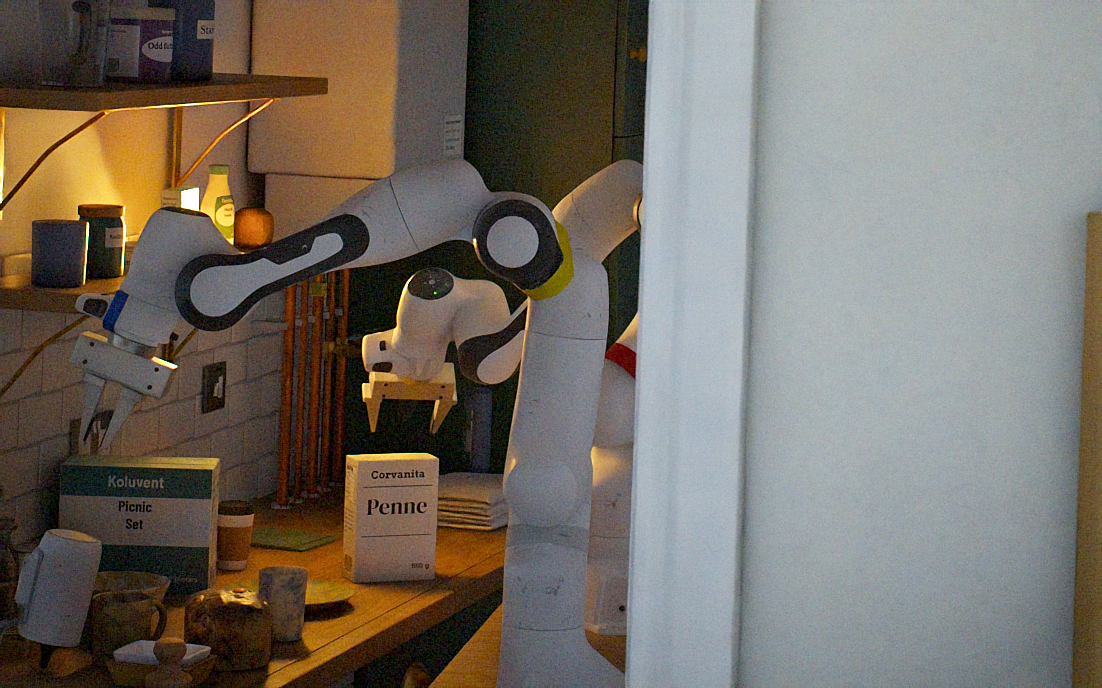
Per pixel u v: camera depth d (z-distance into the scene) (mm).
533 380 4171
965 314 1962
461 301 4962
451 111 6030
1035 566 1950
